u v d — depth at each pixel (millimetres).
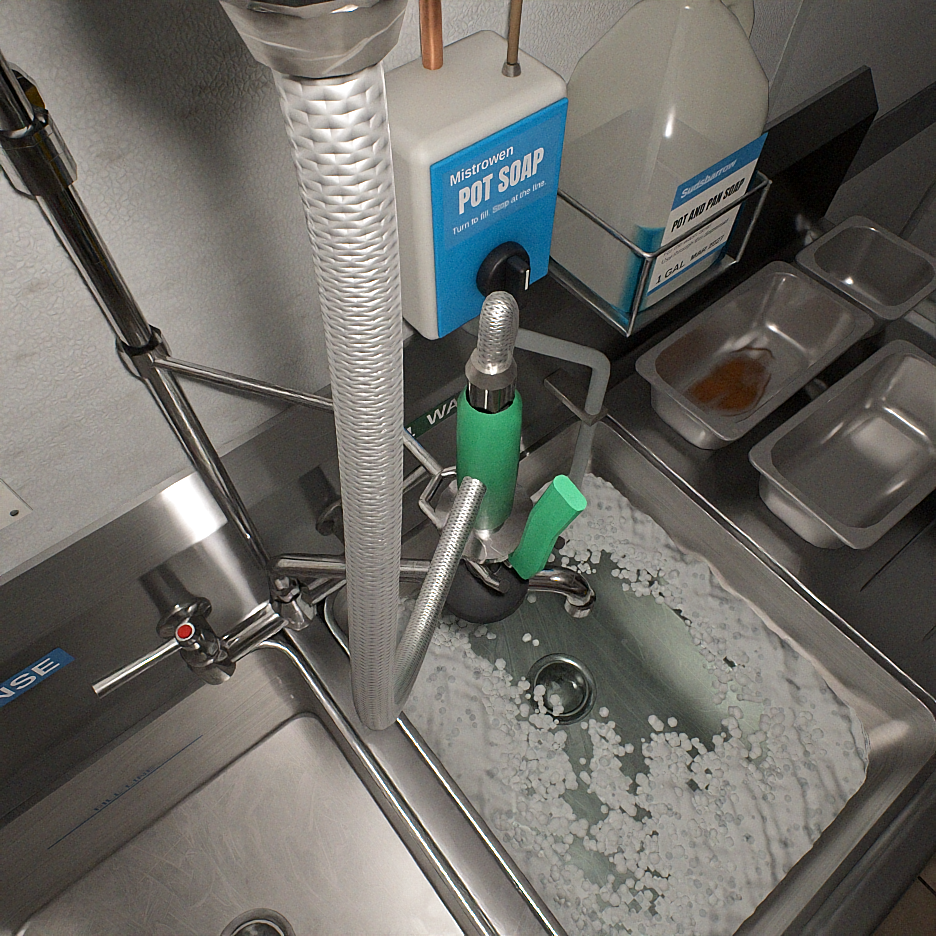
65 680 748
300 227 621
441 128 522
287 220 608
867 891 743
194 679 878
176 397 571
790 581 951
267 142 549
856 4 976
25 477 613
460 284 630
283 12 77
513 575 514
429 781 820
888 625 920
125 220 518
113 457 660
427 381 827
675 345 1041
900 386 1060
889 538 984
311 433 772
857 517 994
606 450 1123
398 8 84
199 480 725
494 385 329
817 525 916
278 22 79
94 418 617
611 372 1115
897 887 745
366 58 86
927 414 1050
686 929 847
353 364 130
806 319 1126
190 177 528
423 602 372
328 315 123
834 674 975
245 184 560
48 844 892
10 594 663
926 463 1036
